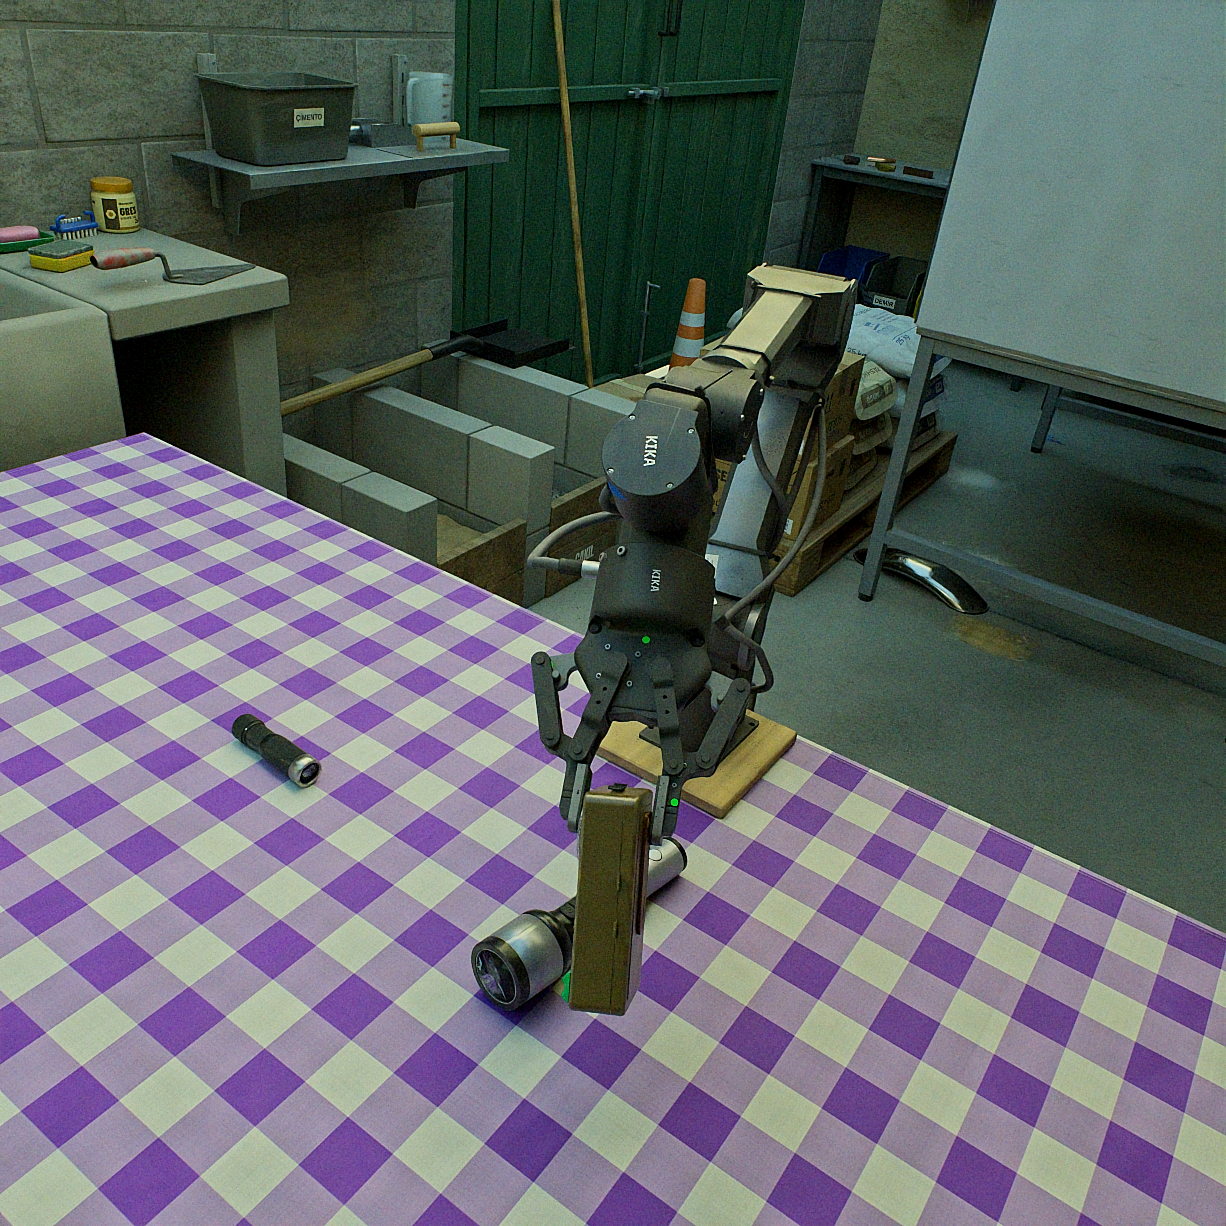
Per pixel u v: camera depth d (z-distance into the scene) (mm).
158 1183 620
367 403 2723
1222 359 2183
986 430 4145
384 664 1078
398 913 804
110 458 1427
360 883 826
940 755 2337
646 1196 638
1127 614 2507
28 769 902
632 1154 659
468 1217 618
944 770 2293
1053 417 4346
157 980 736
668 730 623
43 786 887
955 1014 772
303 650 1087
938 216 4917
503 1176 640
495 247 3267
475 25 2847
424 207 2926
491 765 959
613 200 3674
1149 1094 731
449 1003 740
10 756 914
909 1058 736
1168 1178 680
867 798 968
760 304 827
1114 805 2246
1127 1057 755
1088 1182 673
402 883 830
